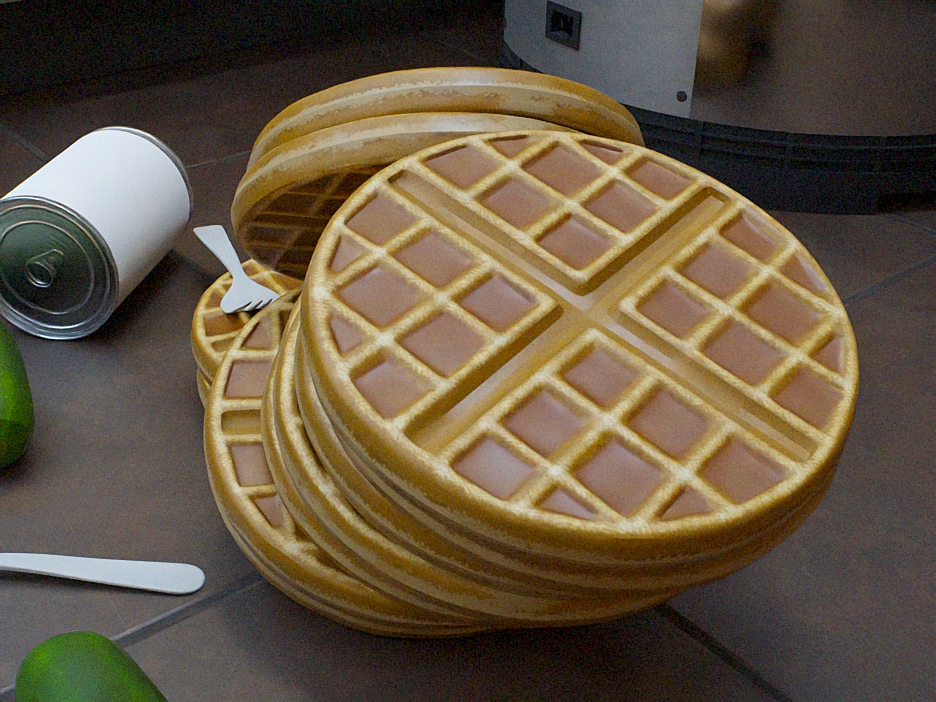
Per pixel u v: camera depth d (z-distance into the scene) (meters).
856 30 0.758
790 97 0.784
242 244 0.545
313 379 0.363
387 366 0.361
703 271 0.408
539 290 0.389
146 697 0.385
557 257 0.402
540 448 0.348
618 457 0.350
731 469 0.352
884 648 0.469
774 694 0.448
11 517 0.526
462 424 0.352
